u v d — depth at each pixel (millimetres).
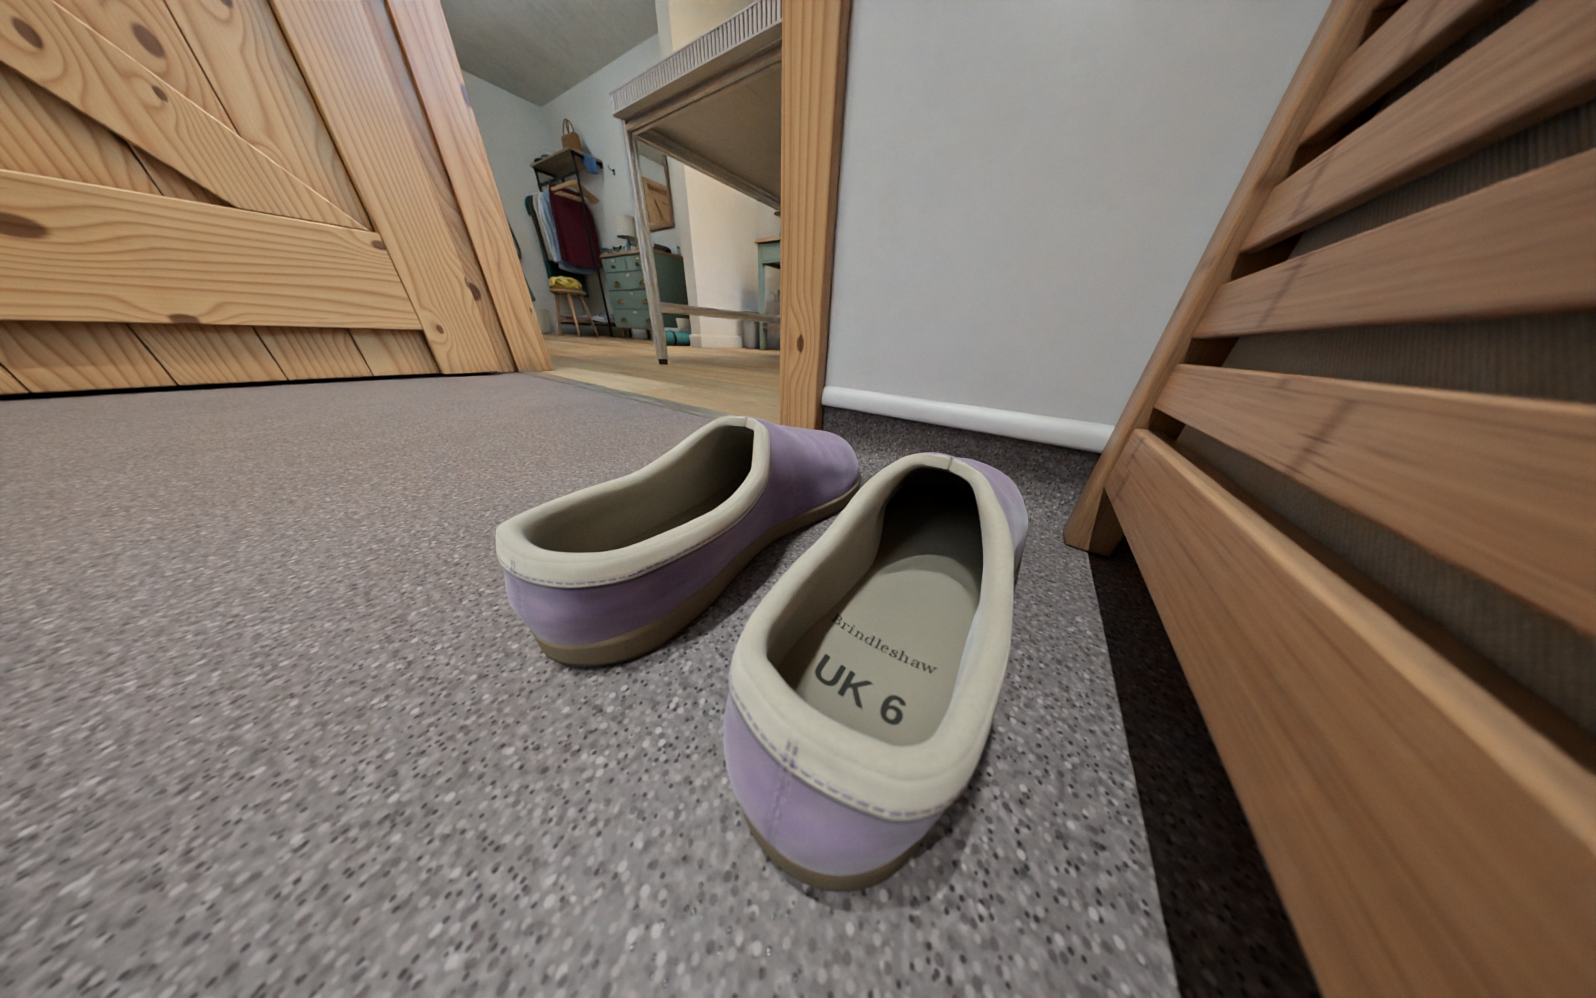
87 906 76
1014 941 79
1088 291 219
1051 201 212
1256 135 165
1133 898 86
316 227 574
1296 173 127
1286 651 65
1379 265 78
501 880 83
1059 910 84
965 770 66
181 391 526
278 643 138
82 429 353
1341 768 51
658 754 109
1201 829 99
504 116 3476
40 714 110
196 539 196
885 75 232
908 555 198
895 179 252
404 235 654
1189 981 75
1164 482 136
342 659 133
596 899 81
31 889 78
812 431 284
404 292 675
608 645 129
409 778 100
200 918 75
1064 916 83
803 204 281
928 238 255
